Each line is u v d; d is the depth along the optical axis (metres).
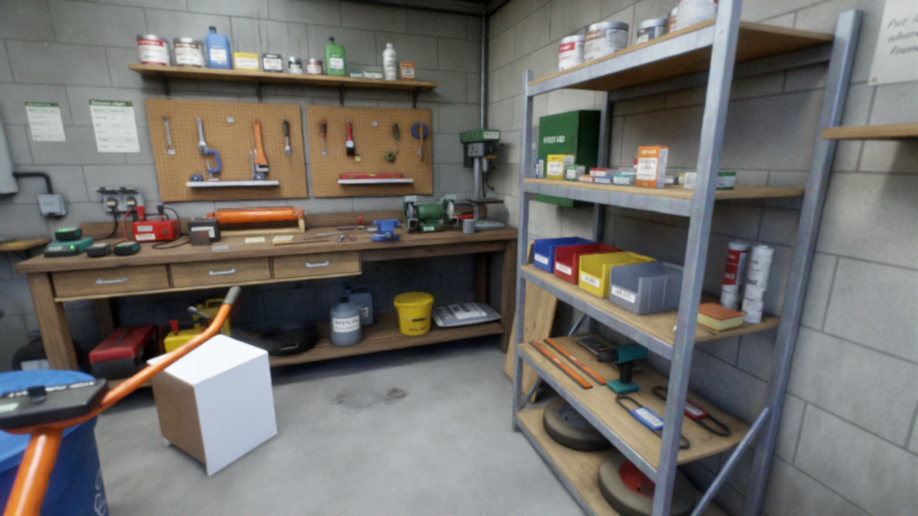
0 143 2.308
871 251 1.070
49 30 2.317
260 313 3.027
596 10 1.980
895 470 1.059
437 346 3.140
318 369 2.798
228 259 2.288
